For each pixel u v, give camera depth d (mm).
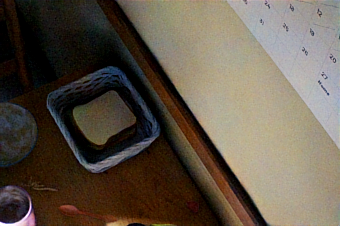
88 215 1320
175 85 1243
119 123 1364
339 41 708
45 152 1383
